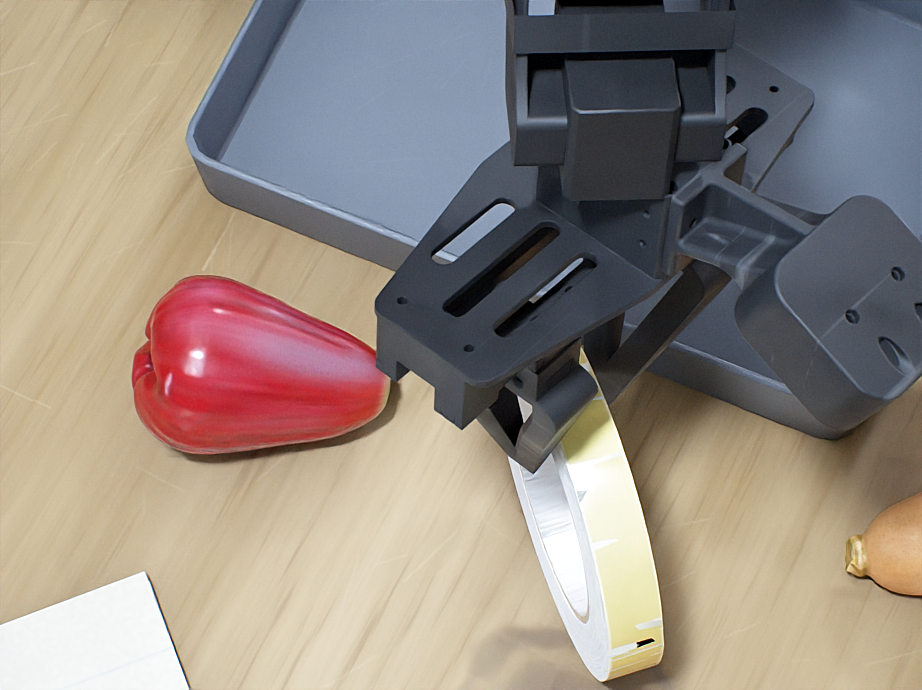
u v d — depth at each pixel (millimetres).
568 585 912
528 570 943
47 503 952
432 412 967
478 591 940
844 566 944
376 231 958
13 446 961
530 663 929
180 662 929
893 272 727
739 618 936
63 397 969
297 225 986
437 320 748
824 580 942
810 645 932
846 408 718
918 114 1012
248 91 1011
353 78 1017
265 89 1015
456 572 943
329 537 948
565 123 714
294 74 1018
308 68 1019
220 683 926
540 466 926
